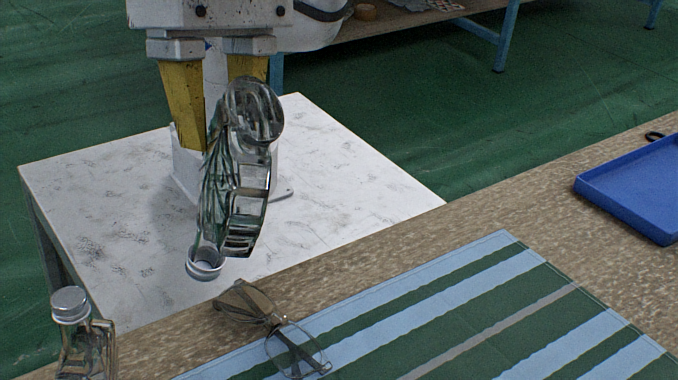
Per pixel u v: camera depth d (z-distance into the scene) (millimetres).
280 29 744
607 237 788
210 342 619
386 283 698
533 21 3620
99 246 793
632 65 3215
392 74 2961
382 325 649
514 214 814
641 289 717
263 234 831
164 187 898
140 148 973
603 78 3071
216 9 360
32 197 880
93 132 2404
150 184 902
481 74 3021
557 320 669
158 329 628
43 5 3357
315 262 719
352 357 614
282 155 982
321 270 709
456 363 616
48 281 1030
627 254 764
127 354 601
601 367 623
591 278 726
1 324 1647
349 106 2690
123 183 900
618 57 3285
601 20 3701
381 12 3095
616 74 3117
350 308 665
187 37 371
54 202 856
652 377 618
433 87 2881
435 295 688
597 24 3646
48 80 2707
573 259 751
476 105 2769
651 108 2850
